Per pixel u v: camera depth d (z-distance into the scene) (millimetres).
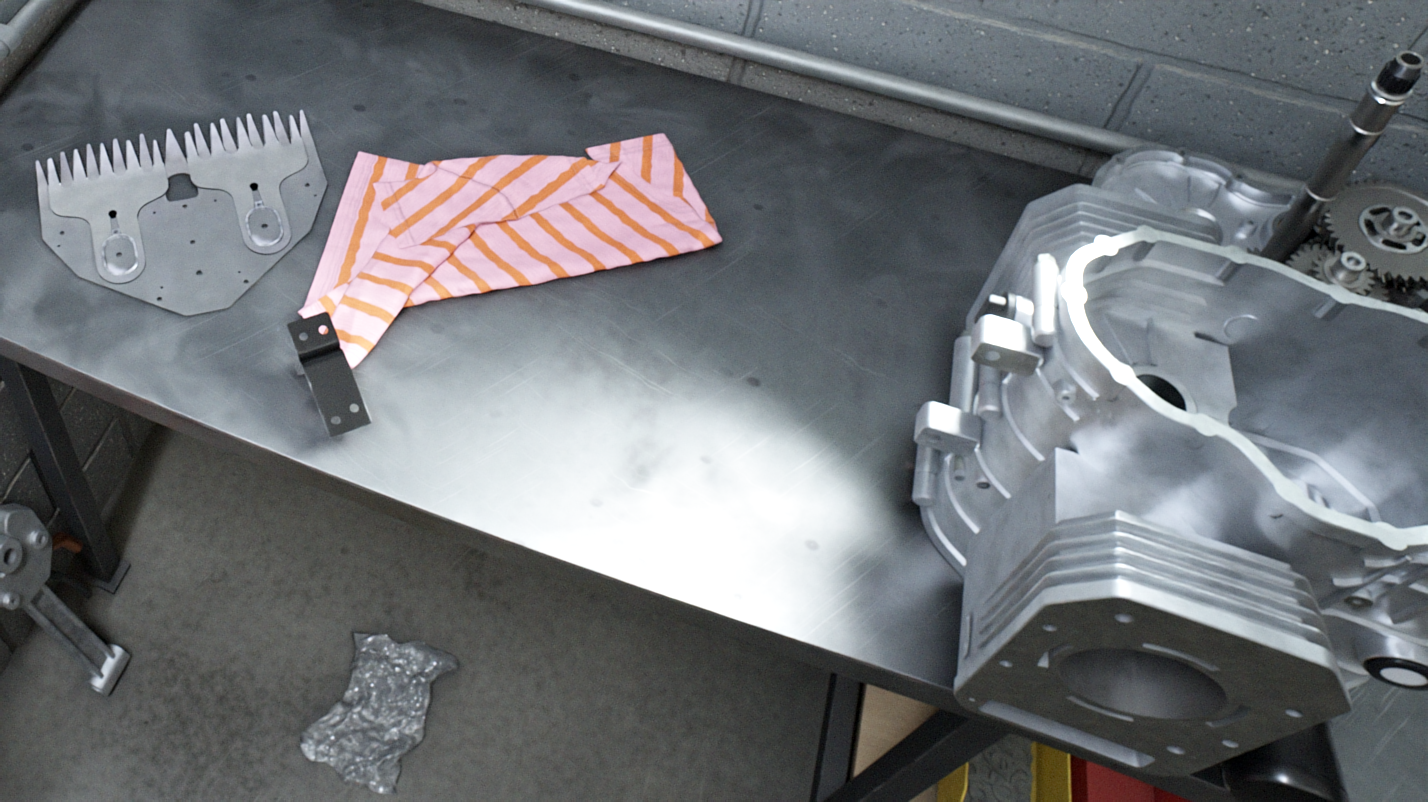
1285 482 594
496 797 1565
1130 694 669
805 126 1236
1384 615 624
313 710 1684
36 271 1154
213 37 1406
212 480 2002
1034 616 640
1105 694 673
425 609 1799
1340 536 577
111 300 1123
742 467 943
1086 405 692
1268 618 578
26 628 1790
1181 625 586
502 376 1033
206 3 1454
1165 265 743
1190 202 999
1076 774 1288
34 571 1592
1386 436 717
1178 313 762
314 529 1920
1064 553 650
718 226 1143
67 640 1645
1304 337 713
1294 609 580
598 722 1635
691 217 1148
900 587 846
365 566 1863
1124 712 663
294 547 1897
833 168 1188
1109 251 731
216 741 1655
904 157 1190
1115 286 763
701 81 1300
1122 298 778
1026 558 691
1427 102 931
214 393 1039
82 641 1683
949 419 819
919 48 1160
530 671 1706
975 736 1000
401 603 1809
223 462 2028
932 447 829
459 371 1041
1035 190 1139
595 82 1310
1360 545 574
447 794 1574
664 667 1690
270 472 2008
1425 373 684
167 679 1733
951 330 1023
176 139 1283
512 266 1115
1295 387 742
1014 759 1344
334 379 1000
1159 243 736
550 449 974
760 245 1121
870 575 857
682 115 1262
